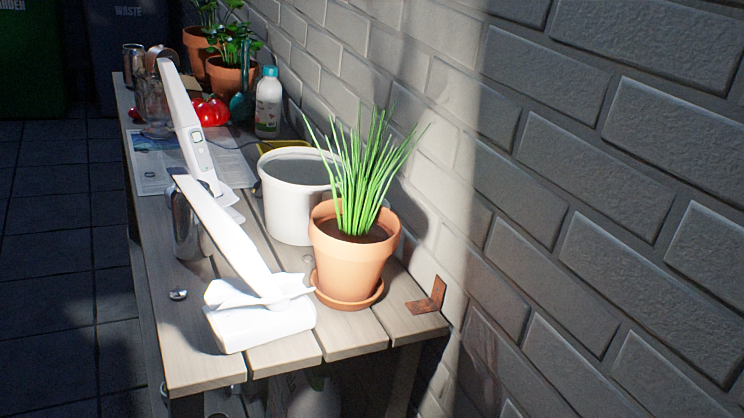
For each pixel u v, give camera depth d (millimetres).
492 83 713
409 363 894
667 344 516
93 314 1812
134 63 1516
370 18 1008
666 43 489
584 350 613
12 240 2099
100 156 2801
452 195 816
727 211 456
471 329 806
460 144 785
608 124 552
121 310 1849
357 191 745
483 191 747
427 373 935
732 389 467
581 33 572
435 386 915
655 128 505
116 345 1710
